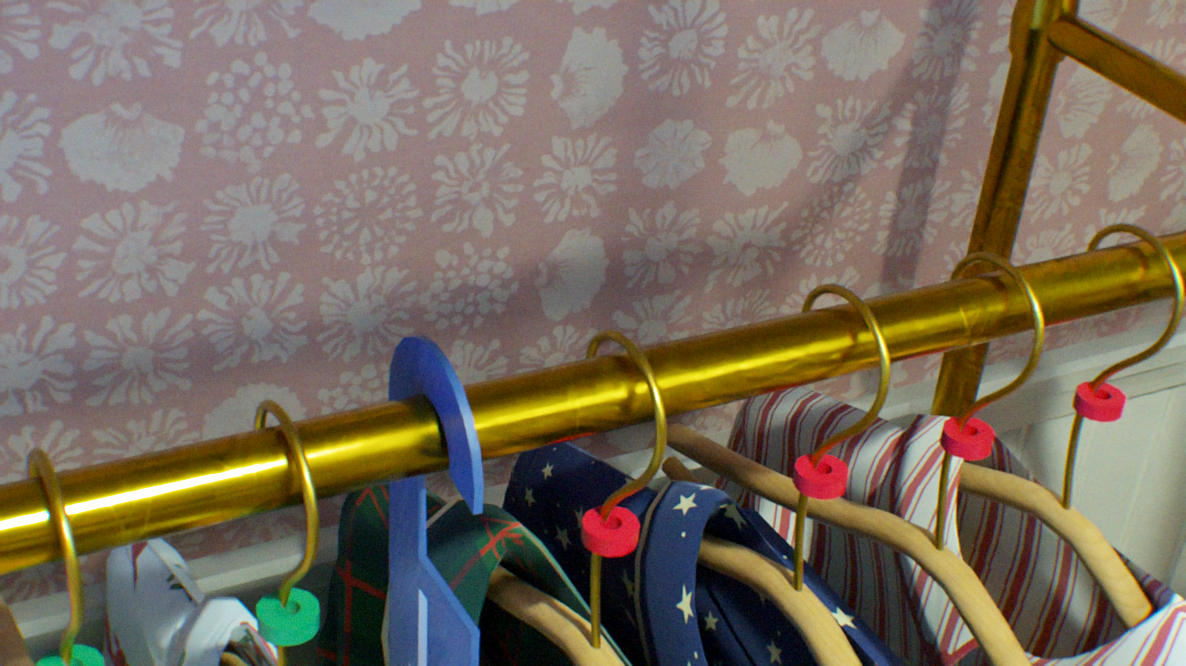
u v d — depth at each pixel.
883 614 0.866
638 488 0.561
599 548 0.583
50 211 0.734
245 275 0.796
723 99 0.876
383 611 0.803
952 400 0.995
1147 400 1.192
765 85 0.884
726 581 0.738
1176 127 1.057
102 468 0.480
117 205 0.747
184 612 0.666
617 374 0.545
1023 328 0.621
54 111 0.711
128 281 0.769
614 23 0.820
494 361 0.896
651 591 0.722
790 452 0.882
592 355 0.574
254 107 0.753
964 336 0.606
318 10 0.744
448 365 0.507
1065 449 1.176
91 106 0.718
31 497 0.468
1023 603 0.777
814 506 0.751
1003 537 0.782
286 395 0.844
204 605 0.647
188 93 0.735
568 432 0.539
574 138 0.845
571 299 0.898
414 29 0.771
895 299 0.597
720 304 0.952
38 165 0.720
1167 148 1.064
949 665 0.770
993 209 0.928
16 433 0.783
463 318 0.871
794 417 0.871
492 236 0.852
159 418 0.815
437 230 0.835
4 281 0.741
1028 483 0.736
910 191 0.976
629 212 0.886
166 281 0.778
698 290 0.938
